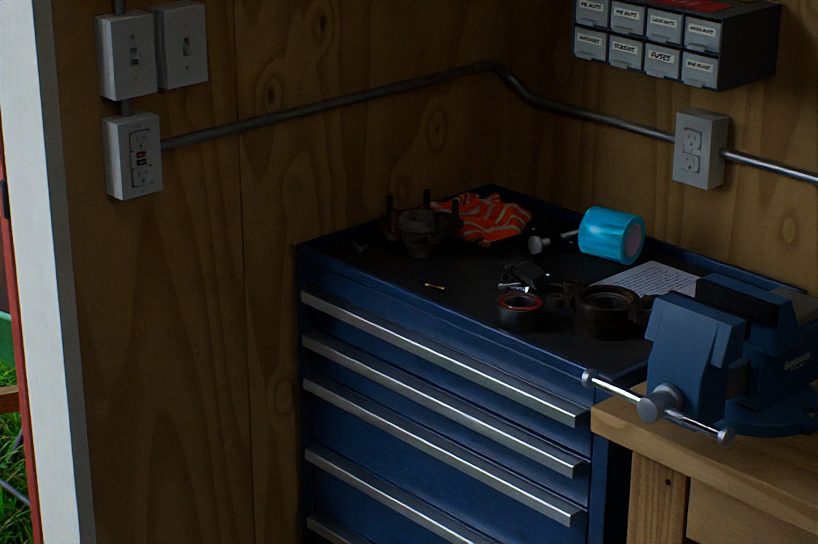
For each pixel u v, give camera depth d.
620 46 2.434
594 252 2.528
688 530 1.948
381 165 2.680
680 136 2.524
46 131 2.208
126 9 2.242
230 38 2.384
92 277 2.334
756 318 1.828
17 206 2.321
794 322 1.844
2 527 3.277
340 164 2.614
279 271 2.588
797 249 2.466
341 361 2.514
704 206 2.582
